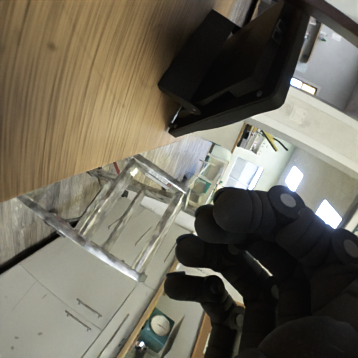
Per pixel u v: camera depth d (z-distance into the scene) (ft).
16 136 0.327
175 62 0.753
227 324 0.378
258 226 0.286
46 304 2.869
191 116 0.886
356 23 0.354
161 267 4.664
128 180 2.833
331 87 12.387
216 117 0.693
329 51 11.691
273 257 0.334
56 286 3.247
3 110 0.280
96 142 0.576
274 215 0.281
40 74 0.314
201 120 0.771
